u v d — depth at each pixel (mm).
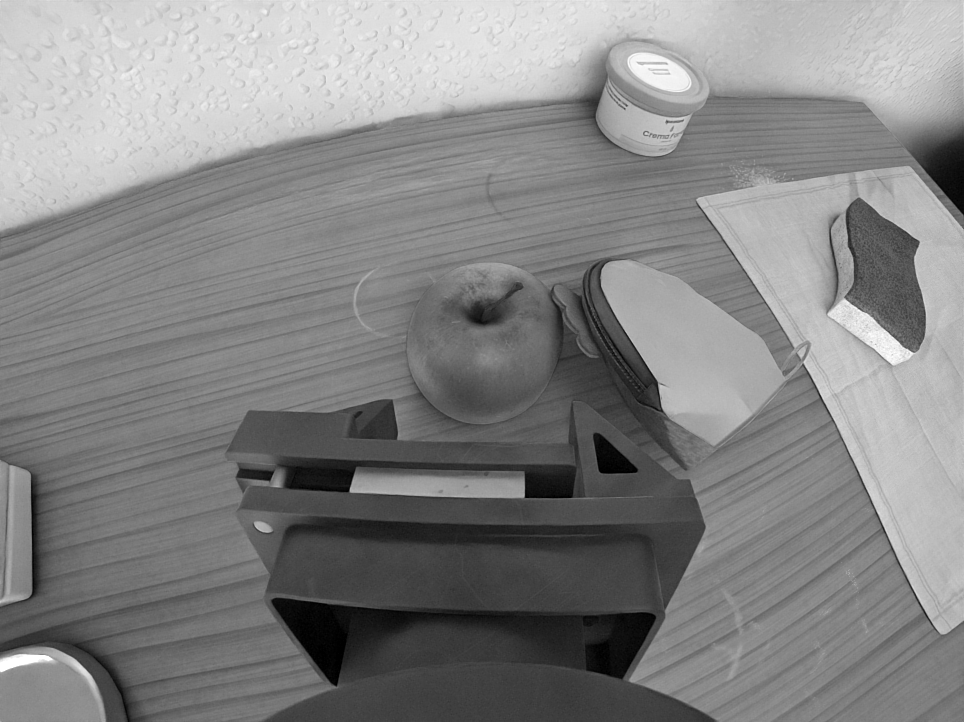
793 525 229
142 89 233
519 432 238
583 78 346
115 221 267
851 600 212
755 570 217
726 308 282
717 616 207
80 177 260
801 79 402
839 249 304
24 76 199
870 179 367
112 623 176
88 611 177
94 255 255
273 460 123
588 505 109
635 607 92
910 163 397
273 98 278
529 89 342
